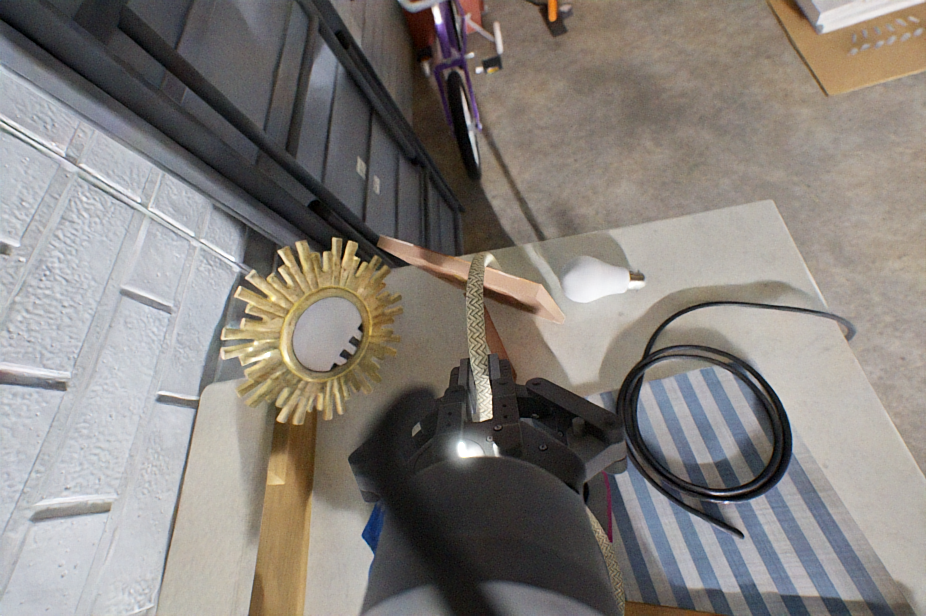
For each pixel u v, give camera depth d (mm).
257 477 420
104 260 423
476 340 243
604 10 1770
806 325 420
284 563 464
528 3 1949
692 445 402
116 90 398
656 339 457
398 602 84
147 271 466
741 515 370
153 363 456
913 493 350
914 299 1016
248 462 426
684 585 362
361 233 760
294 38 719
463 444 168
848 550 344
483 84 1808
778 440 380
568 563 93
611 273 462
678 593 361
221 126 531
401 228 988
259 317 641
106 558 390
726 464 388
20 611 330
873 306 1032
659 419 420
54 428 366
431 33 1987
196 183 488
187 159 459
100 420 397
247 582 385
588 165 1461
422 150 1171
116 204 444
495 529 97
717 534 370
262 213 554
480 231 1482
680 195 1307
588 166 1459
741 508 372
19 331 350
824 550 347
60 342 375
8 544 331
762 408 398
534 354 492
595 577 96
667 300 471
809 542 351
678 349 441
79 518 371
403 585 90
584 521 116
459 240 1329
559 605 75
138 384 437
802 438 383
